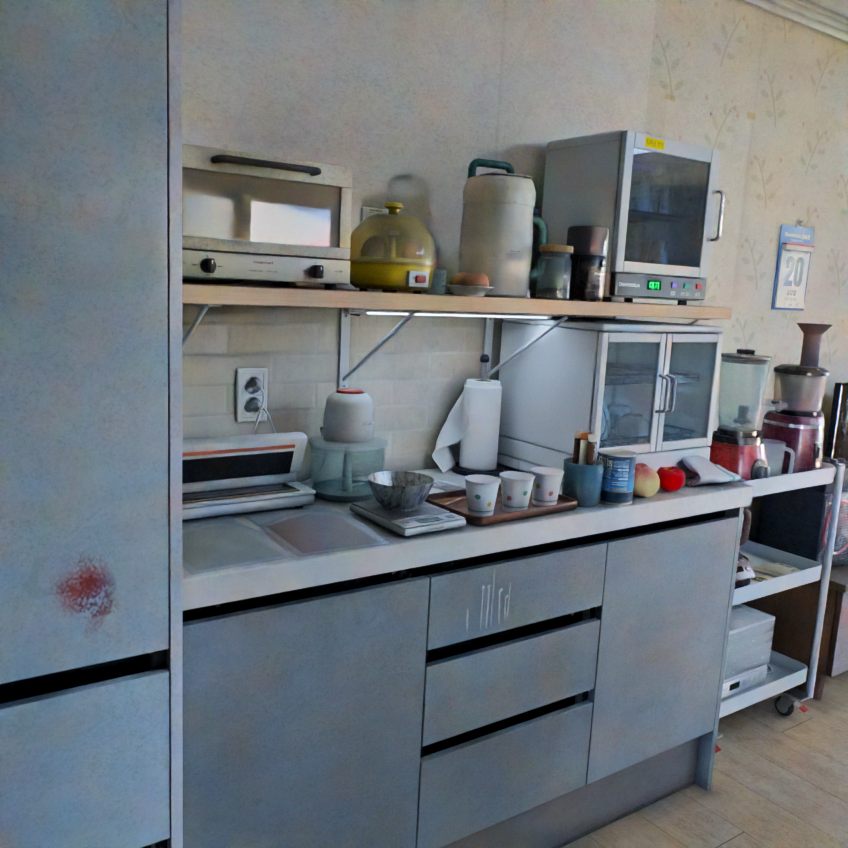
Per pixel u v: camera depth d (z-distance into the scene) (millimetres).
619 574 1896
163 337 1109
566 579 1796
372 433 1795
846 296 3144
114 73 1020
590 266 1853
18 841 1110
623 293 1979
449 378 2124
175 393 1131
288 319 1839
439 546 1549
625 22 2266
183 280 1663
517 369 2112
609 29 2237
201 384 1749
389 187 1930
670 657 2065
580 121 2233
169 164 1076
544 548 1801
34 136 981
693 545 2041
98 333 1060
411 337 2036
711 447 2350
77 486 1077
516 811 1829
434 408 2113
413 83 1920
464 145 2030
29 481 1042
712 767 2263
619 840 2043
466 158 2040
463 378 2150
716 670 2194
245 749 1405
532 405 2073
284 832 1480
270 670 1407
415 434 2092
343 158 1850
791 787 2303
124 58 1023
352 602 1481
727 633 2194
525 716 1856
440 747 1722
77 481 1076
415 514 1608
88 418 1071
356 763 1548
